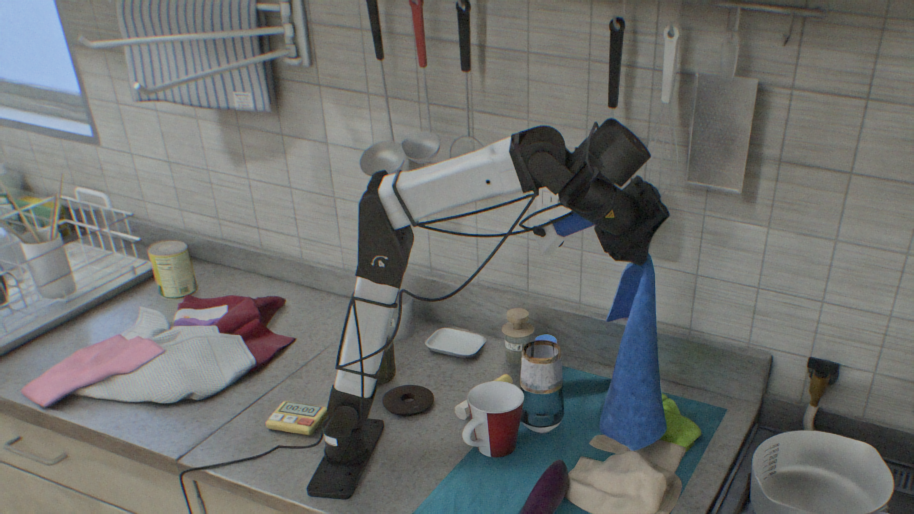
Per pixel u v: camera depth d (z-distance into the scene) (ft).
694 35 4.305
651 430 4.595
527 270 5.460
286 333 5.756
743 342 5.097
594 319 5.378
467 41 4.612
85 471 5.280
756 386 5.152
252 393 5.193
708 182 4.489
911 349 4.696
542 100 4.818
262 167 5.914
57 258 5.721
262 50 5.321
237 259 6.427
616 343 5.404
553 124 4.867
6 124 6.759
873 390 4.915
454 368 5.460
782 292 4.830
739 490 4.591
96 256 6.562
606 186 3.805
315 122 5.534
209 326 5.517
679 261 4.991
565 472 4.430
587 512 4.408
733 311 5.017
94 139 6.444
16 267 5.421
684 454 4.806
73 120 6.714
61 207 6.752
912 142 4.152
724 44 4.095
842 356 4.884
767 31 4.158
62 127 6.578
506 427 4.606
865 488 4.276
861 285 4.624
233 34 5.030
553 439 4.889
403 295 5.786
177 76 5.325
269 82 5.425
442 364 5.494
